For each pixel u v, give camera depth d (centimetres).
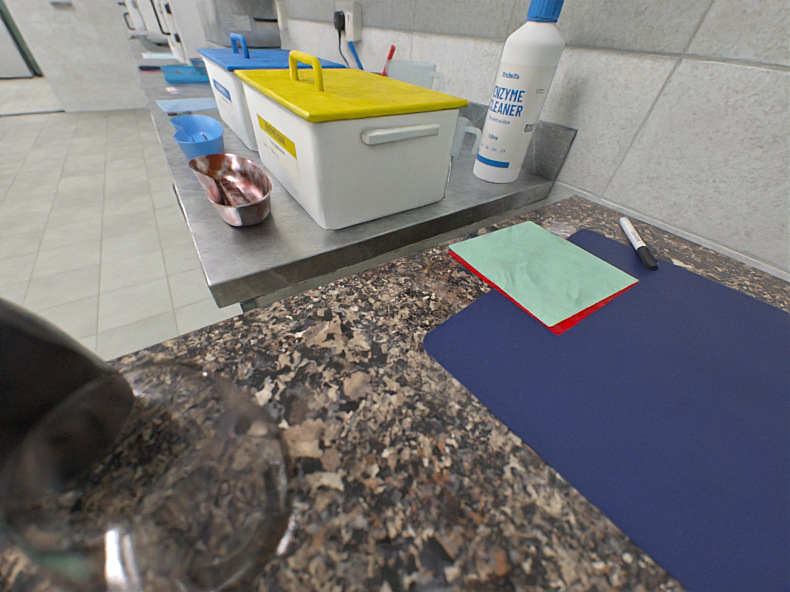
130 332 136.2
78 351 16.9
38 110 392.6
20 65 522.7
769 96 35.2
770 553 17.0
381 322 28.9
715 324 30.8
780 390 25.2
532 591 15.6
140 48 189.8
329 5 102.3
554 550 16.9
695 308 32.5
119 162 279.4
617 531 17.7
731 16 35.5
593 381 25.0
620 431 22.0
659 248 41.6
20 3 325.0
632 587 15.9
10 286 153.9
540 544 17.0
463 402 23.2
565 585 15.8
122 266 170.0
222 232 39.4
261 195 46.9
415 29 75.3
